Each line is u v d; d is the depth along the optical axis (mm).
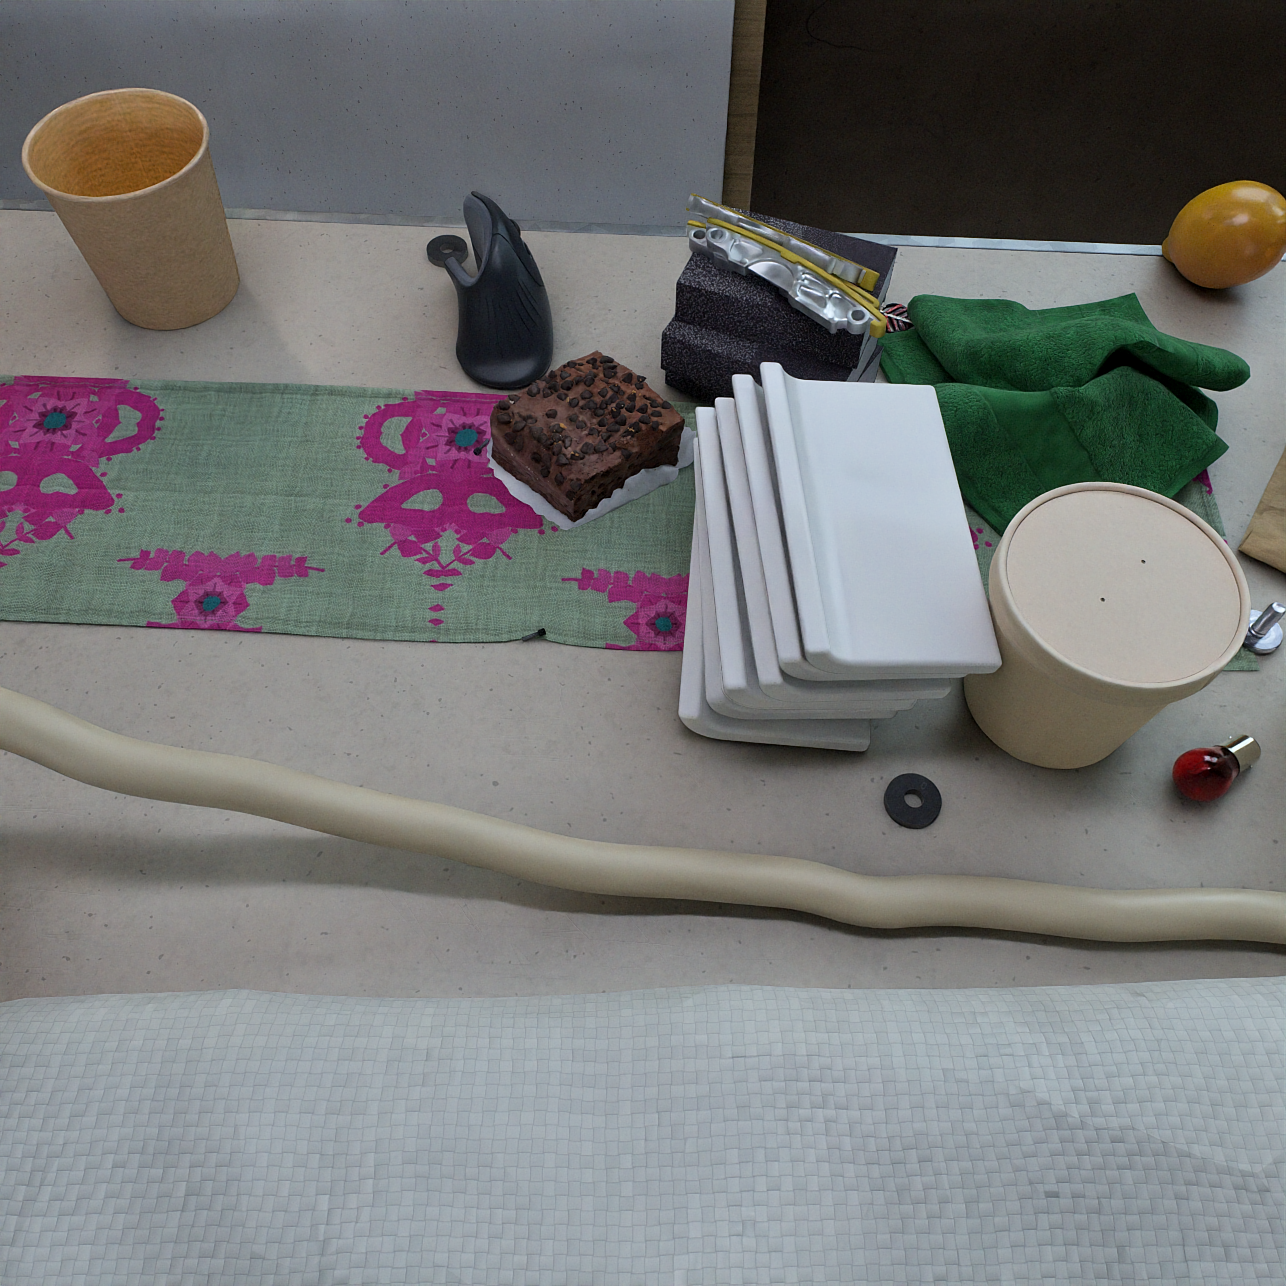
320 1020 287
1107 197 1348
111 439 631
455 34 1068
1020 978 482
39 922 488
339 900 495
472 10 1055
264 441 631
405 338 677
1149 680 447
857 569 489
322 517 604
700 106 1098
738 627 493
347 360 667
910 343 677
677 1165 266
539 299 654
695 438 582
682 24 1057
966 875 487
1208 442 604
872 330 561
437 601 577
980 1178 265
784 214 1386
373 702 547
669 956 485
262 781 451
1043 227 1387
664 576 588
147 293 650
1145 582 469
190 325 679
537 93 1095
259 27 1069
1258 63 1205
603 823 516
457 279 656
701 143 1118
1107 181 1330
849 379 600
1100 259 725
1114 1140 268
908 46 1204
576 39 1067
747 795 525
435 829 466
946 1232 258
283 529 600
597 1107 273
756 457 510
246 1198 258
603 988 477
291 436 634
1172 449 609
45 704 429
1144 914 476
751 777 529
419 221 734
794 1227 259
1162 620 460
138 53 1086
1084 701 468
